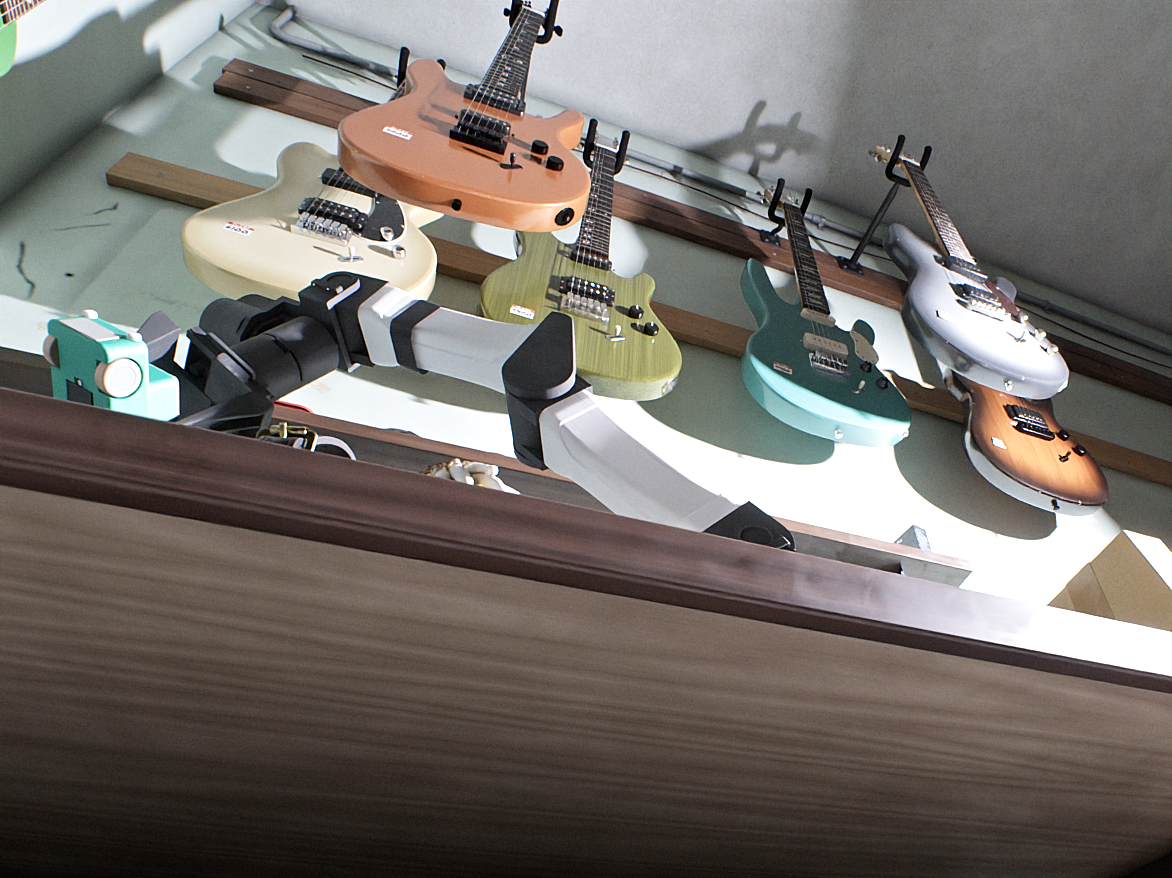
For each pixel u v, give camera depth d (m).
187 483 0.302
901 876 0.726
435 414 1.159
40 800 0.500
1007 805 0.616
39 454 0.285
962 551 1.436
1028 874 0.751
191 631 0.378
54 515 0.313
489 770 0.509
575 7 1.868
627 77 1.998
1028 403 1.630
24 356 0.753
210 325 0.717
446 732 0.468
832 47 1.978
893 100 2.087
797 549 1.049
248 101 1.503
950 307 1.315
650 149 2.062
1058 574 1.507
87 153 1.239
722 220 1.897
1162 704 0.507
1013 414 1.540
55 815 0.518
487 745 0.483
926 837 0.655
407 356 0.754
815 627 0.396
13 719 0.425
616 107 2.051
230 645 0.388
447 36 1.891
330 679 0.417
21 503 0.307
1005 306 1.416
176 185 1.239
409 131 1.028
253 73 1.546
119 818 0.528
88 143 1.255
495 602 0.378
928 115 2.123
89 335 0.509
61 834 0.541
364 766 0.493
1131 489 1.852
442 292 1.349
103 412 0.307
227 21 1.680
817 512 1.349
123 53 1.317
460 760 0.496
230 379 0.633
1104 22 1.968
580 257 1.312
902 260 1.443
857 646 0.429
